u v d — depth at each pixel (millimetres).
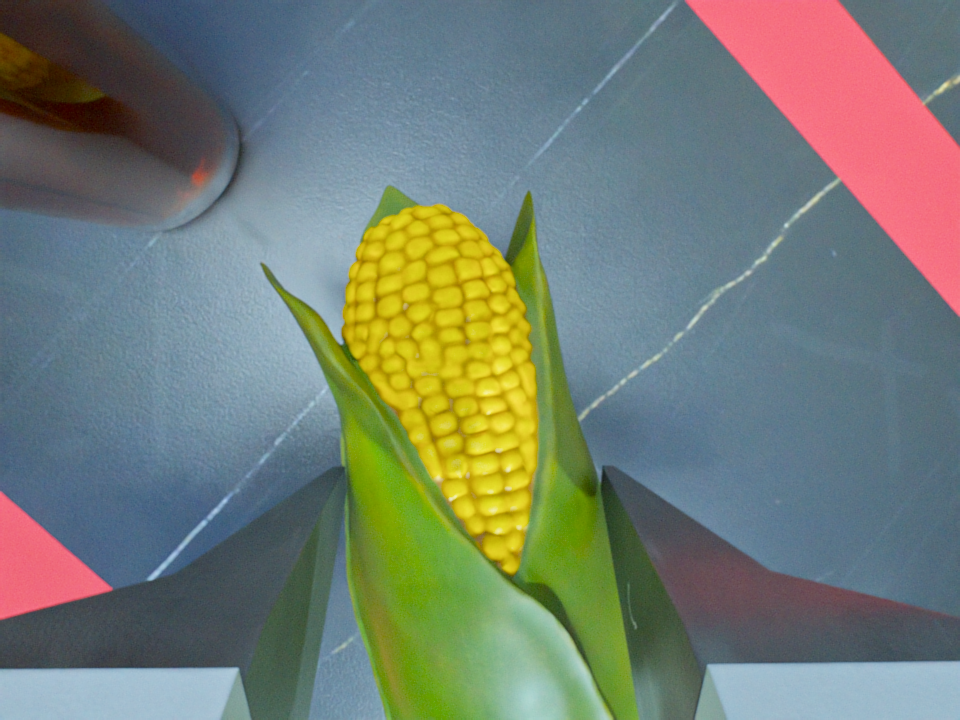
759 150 177
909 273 184
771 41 174
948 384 188
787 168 178
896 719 70
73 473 170
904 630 83
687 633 83
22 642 81
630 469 183
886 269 183
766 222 179
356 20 164
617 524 123
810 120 177
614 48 171
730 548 103
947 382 188
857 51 176
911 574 193
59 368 167
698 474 184
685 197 176
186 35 161
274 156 166
